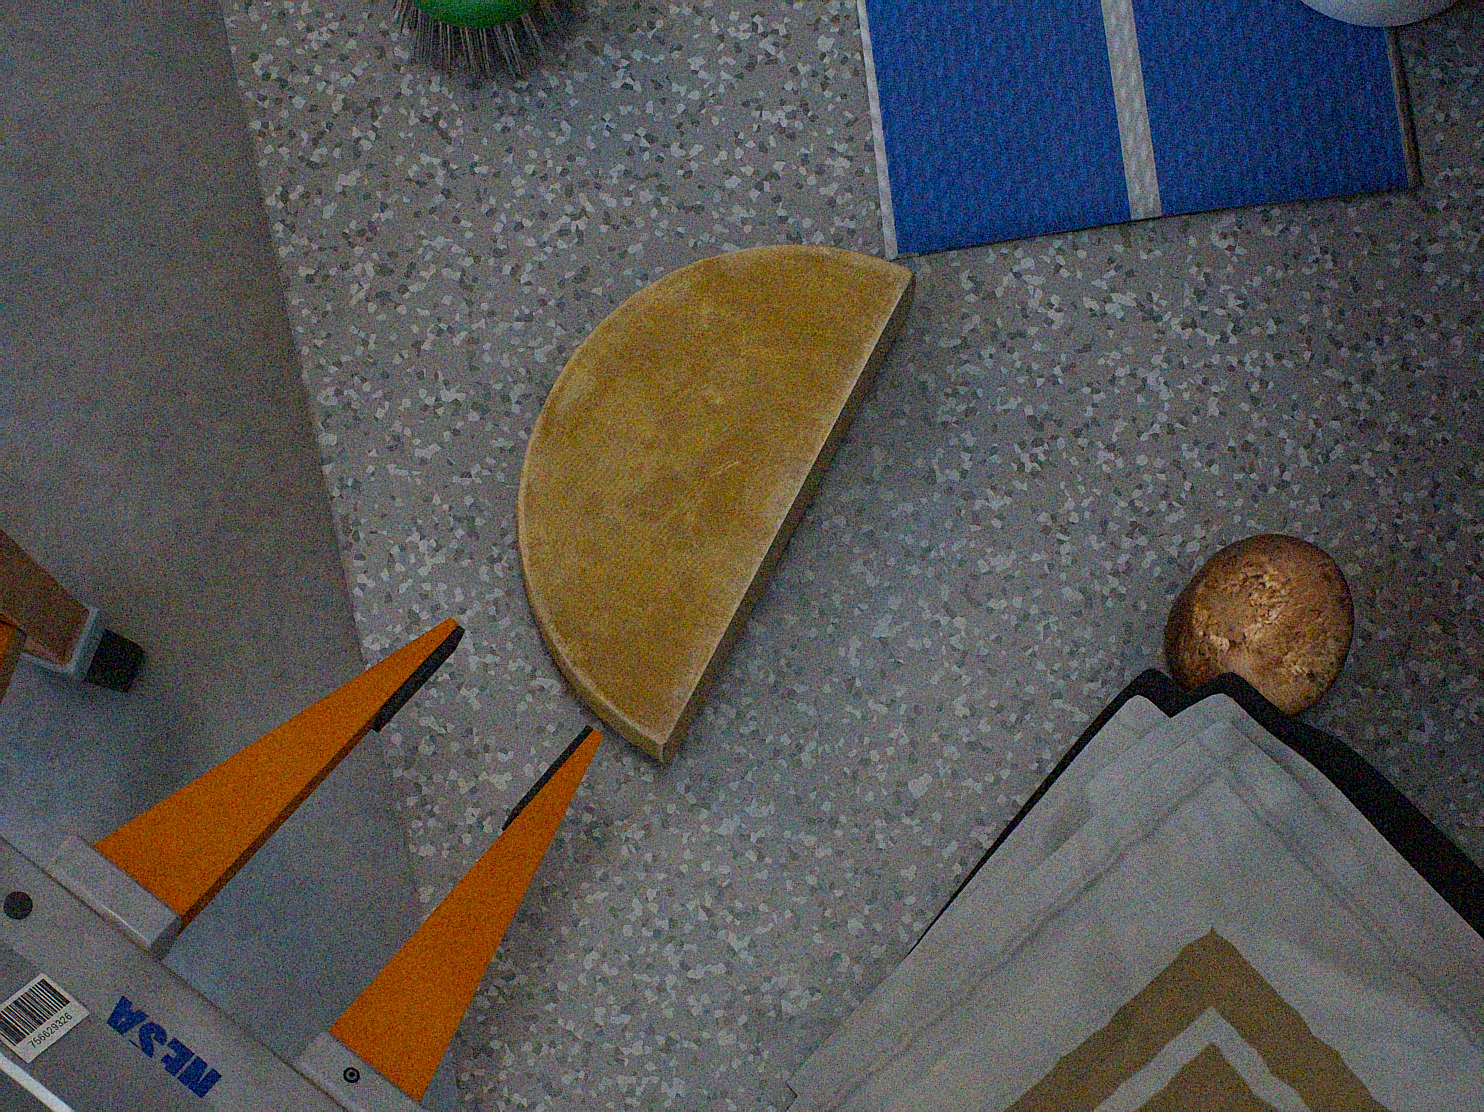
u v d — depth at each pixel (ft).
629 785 2.800
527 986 2.774
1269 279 2.860
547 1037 2.767
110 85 6.028
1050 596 2.819
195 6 6.050
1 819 5.818
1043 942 2.745
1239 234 2.867
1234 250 2.865
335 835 5.804
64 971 2.318
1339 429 2.838
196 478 5.909
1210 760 2.736
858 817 2.792
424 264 2.875
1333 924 2.743
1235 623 2.708
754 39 2.902
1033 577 2.822
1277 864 2.751
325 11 2.913
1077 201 2.862
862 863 2.786
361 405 2.856
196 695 5.847
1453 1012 2.730
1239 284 2.860
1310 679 2.700
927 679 2.810
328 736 2.530
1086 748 2.771
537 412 2.852
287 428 5.921
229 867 2.448
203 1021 2.332
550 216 2.880
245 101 2.901
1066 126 2.873
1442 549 2.820
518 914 2.784
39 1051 2.039
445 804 2.800
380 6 2.913
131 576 5.883
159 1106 2.055
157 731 5.838
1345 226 2.867
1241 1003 2.734
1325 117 2.872
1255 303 2.857
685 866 2.788
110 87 6.028
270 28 2.911
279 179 2.889
